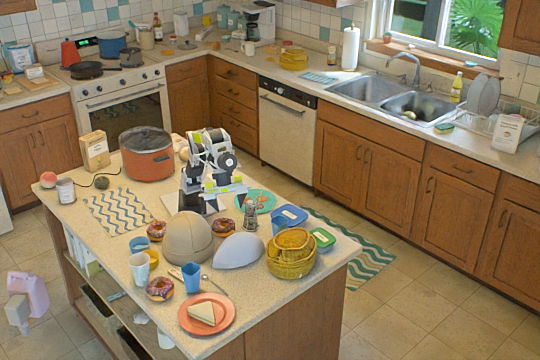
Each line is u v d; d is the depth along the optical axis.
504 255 2.940
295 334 2.127
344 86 3.676
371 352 2.814
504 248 2.927
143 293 1.928
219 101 4.575
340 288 2.232
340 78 3.765
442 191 3.107
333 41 4.130
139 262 1.973
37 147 3.741
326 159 3.786
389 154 3.315
